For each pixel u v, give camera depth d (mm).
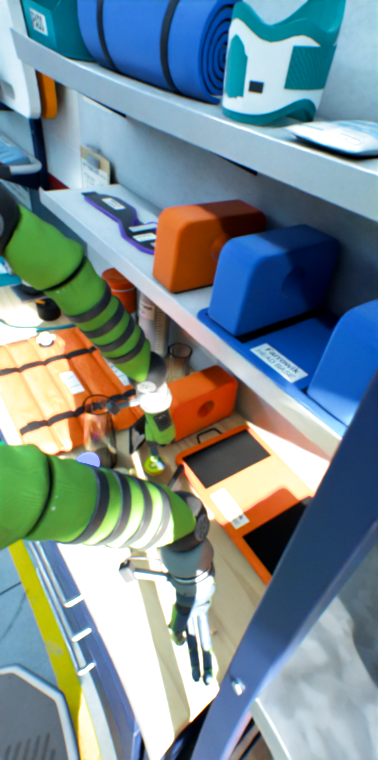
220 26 688
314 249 723
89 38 909
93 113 1393
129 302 1459
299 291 772
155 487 489
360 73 685
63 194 1263
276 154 523
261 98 611
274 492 1038
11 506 323
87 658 1308
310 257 730
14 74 1496
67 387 1233
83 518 385
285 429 1100
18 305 1581
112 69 934
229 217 831
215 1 670
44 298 1632
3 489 321
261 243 698
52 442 1079
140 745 979
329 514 197
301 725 341
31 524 340
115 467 1063
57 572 1263
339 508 190
